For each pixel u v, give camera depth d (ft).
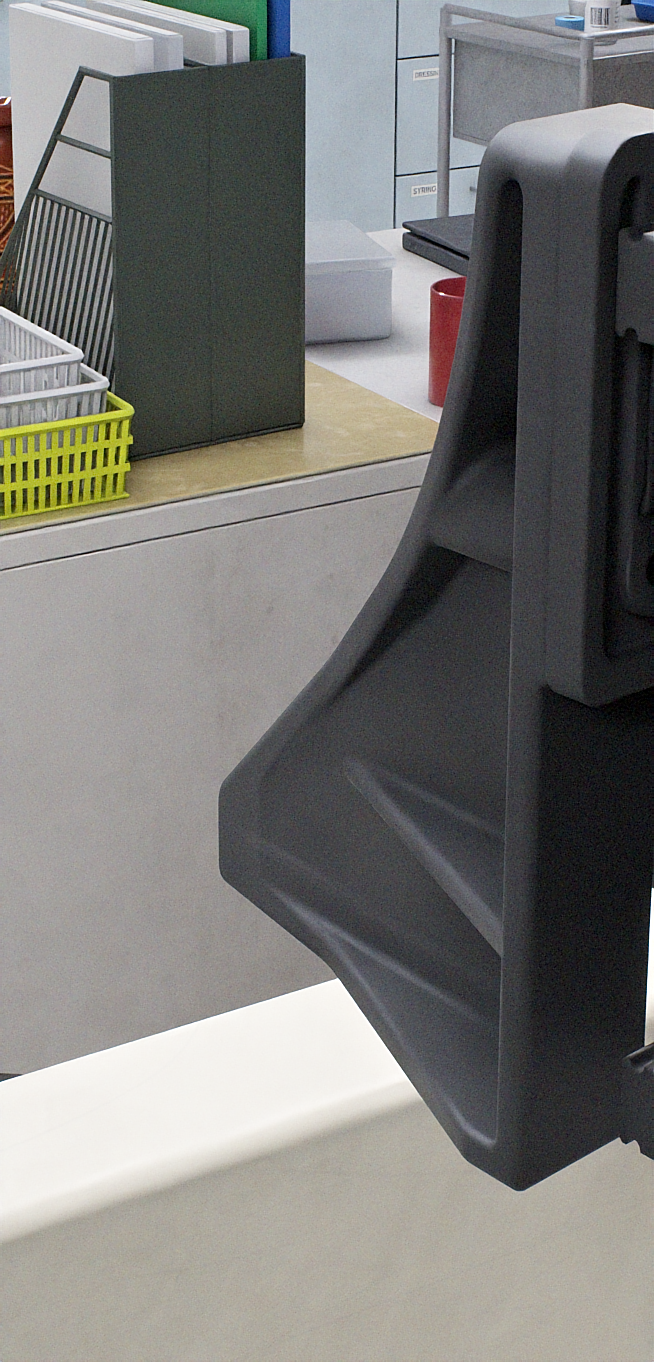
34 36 7.788
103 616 7.305
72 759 7.374
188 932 7.747
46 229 7.733
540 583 0.857
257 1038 2.119
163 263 7.511
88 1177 1.960
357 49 19.690
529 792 0.882
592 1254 2.283
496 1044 0.997
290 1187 2.047
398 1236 2.137
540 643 0.862
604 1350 2.345
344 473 7.616
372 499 7.692
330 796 1.066
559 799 0.892
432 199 20.406
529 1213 2.216
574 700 0.885
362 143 19.931
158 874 7.635
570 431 0.833
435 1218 2.153
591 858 0.911
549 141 0.826
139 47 7.321
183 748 7.566
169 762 7.552
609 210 0.808
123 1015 7.700
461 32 15.692
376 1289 2.148
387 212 20.215
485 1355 2.257
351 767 1.046
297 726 1.068
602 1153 2.237
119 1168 1.972
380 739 1.032
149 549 7.328
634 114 0.860
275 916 1.110
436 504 0.913
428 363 8.660
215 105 7.477
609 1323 2.334
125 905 7.601
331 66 19.608
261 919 7.880
